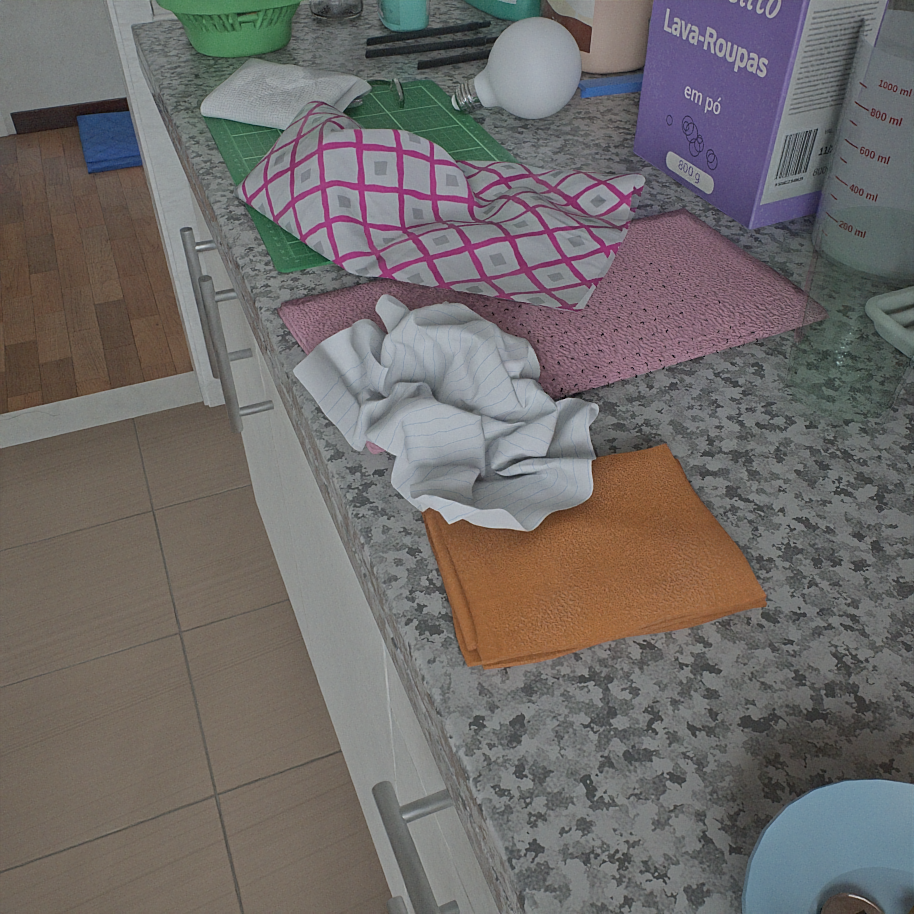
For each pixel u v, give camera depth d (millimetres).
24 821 1224
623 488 425
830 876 296
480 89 768
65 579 1544
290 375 512
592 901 295
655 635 375
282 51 927
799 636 375
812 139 608
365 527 422
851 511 429
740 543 414
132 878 1166
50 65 2893
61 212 2558
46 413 1880
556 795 323
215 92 780
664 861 305
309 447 506
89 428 1844
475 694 354
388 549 412
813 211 654
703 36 623
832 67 577
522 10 984
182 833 1211
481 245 574
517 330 527
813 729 342
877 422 479
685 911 293
